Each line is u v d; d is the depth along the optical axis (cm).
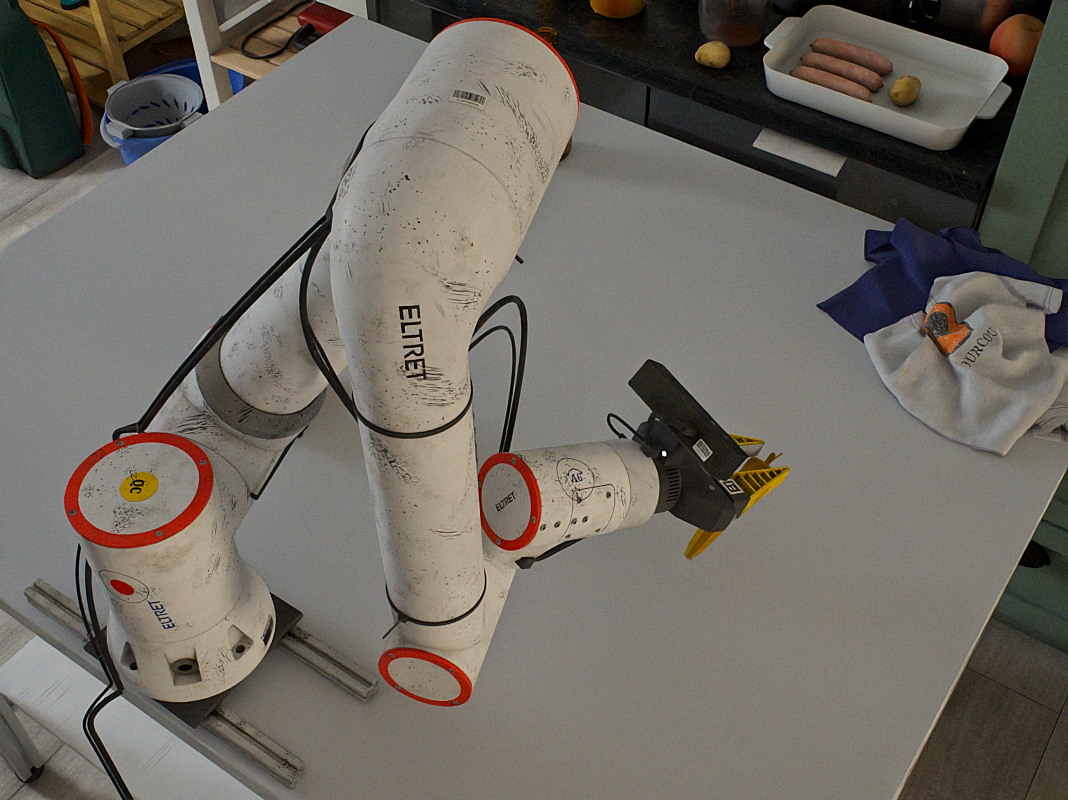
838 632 118.6
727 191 164.2
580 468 101.0
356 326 73.9
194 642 107.0
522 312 100.9
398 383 75.7
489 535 101.8
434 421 78.9
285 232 158.2
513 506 99.3
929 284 149.5
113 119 275.2
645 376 108.9
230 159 168.5
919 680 115.2
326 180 165.5
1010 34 169.9
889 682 115.0
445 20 195.3
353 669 113.4
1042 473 131.9
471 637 98.9
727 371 141.9
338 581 122.3
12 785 199.2
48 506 128.5
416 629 96.4
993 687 211.7
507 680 115.0
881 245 155.7
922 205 167.6
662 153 169.8
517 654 116.9
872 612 120.1
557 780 108.4
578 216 160.6
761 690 114.4
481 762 109.5
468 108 76.4
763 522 127.4
